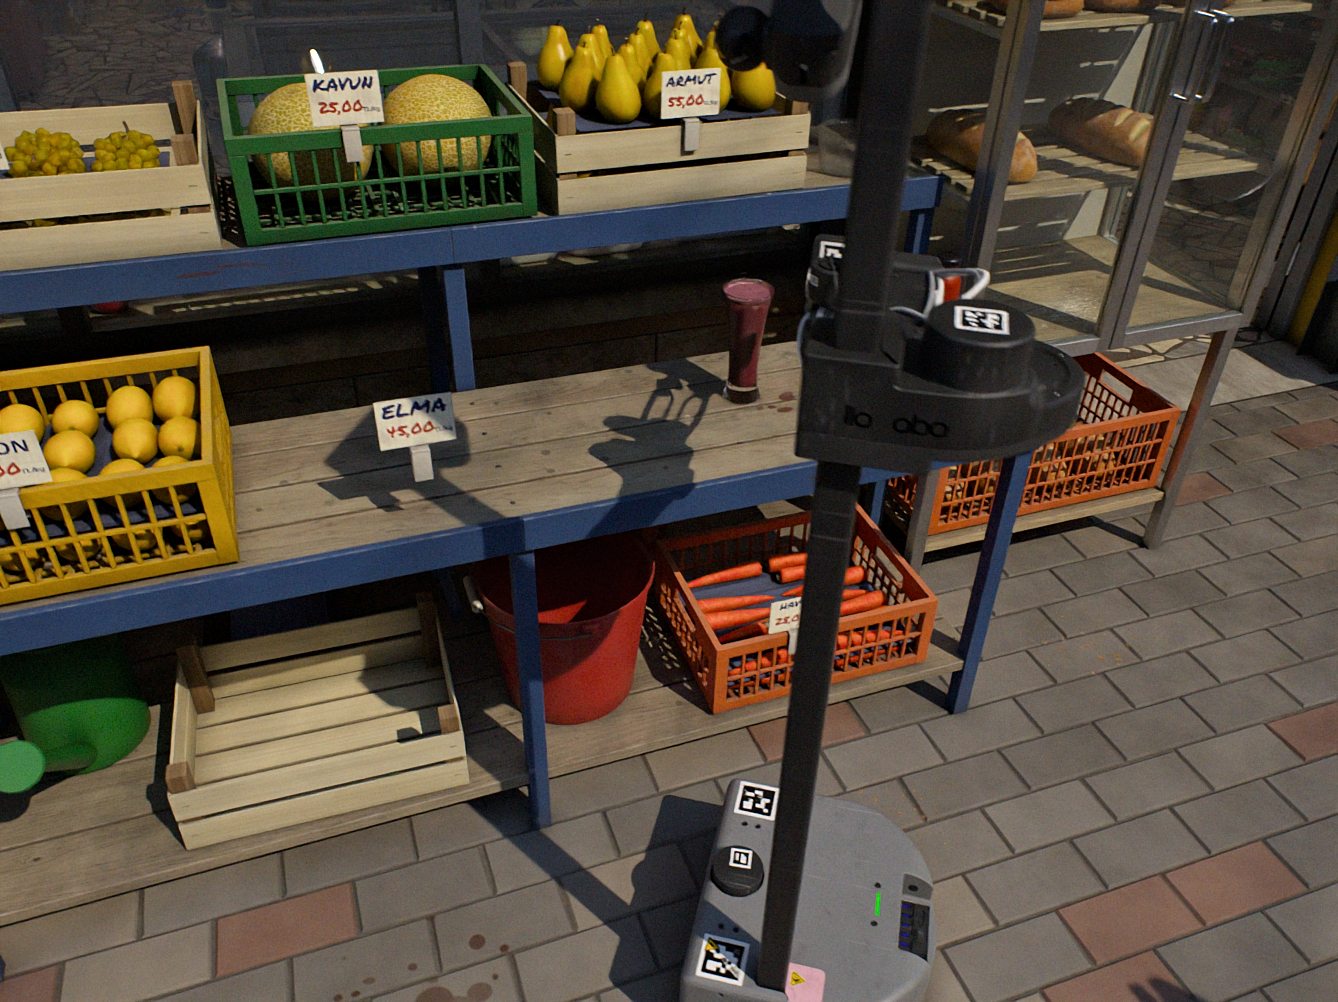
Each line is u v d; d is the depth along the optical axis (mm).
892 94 734
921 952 1467
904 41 714
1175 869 1718
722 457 1527
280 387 1979
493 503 1423
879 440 867
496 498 1433
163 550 1260
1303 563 2368
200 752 1689
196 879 1660
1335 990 1559
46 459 1287
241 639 1732
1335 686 2060
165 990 1518
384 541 1332
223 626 1921
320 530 1367
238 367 1950
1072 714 1982
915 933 1488
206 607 1285
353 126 1415
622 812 1778
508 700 1798
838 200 1699
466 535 1358
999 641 2138
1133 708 2004
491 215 1547
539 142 1604
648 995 1523
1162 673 2076
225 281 1443
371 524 1380
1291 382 3041
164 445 1314
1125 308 1928
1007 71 1605
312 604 1978
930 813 1791
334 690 1802
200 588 1268
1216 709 2002
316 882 1659
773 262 2362
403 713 1769
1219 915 1651
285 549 1334
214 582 1270
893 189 770
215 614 1949
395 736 1723
